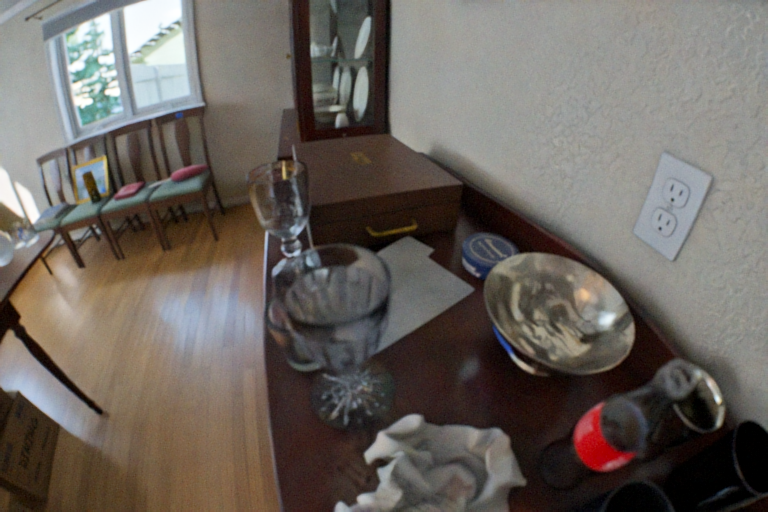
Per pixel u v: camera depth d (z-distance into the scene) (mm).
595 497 140
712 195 199
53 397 750
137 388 967
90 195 1524
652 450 175
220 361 1181
